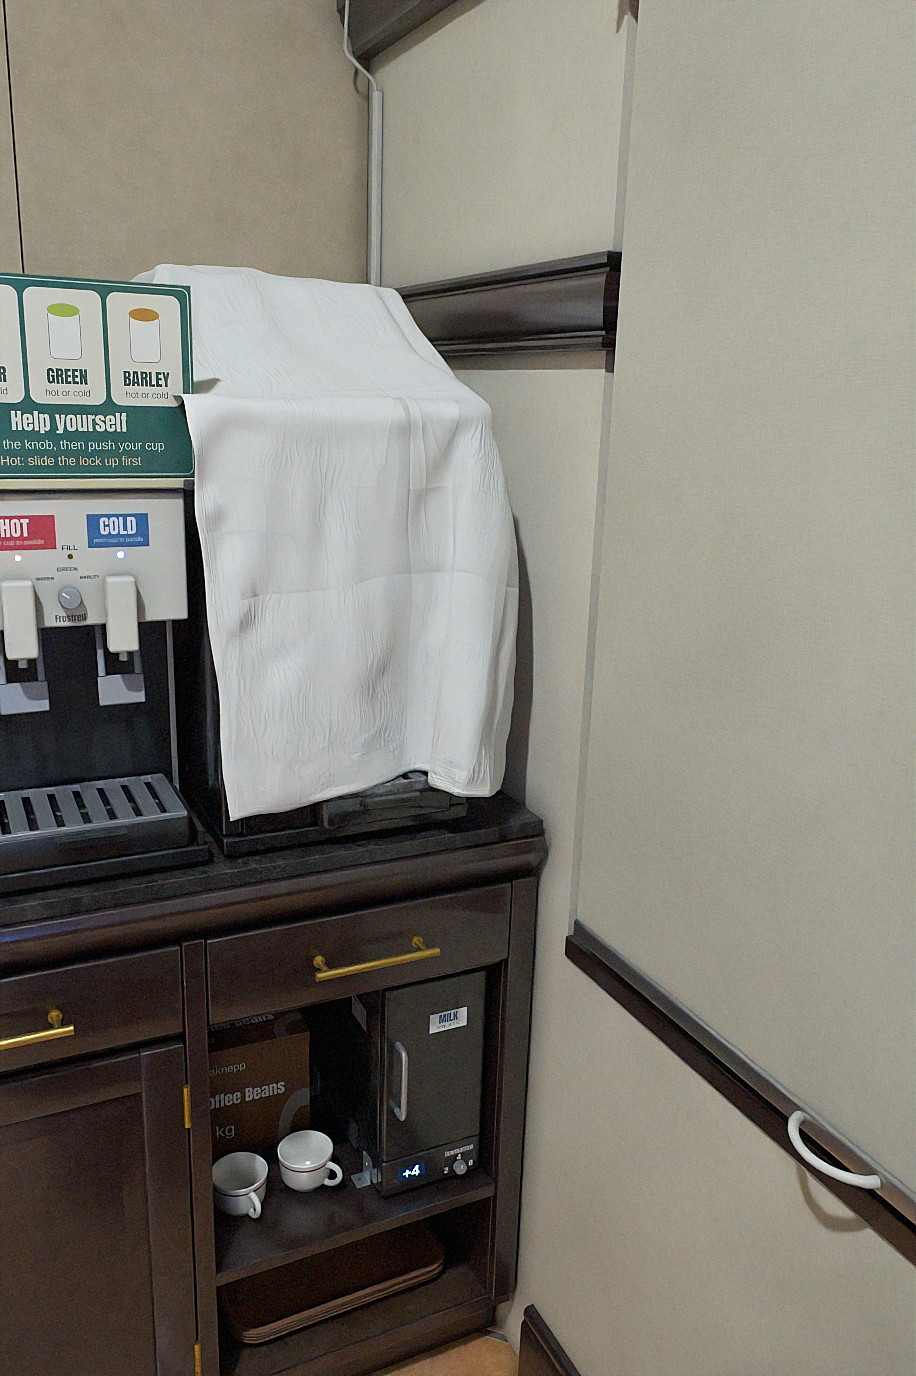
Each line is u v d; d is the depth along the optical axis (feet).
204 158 5.746
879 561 3.022
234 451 3.918
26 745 4.408
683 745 3.903
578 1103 4.947
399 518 4.259
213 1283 4.809
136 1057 4.358
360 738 4.415
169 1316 4.751
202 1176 4.640
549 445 4.652
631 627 4.128
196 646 4.467
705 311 3.582
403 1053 5.002
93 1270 4.529
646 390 3.909
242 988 4.491
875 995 3.182
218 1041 5.441
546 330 4.481
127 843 4.154
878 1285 3.357
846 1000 3.290
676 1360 4.412
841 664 3.184
